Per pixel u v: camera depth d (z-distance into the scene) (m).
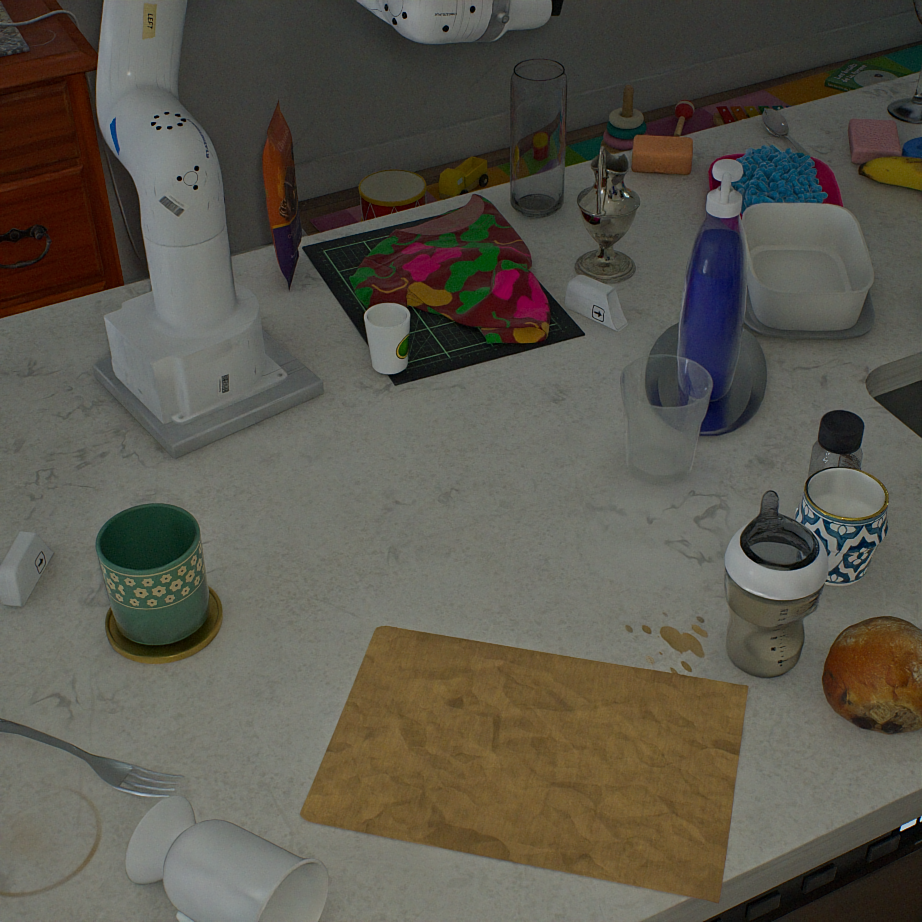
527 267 1.672
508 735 1.189
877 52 4.320
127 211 3.163
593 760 1.168
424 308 1.658
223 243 1.440
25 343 1.628
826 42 4.210
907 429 1.484
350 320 1.651
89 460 1.470
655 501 1.407
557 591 1.316
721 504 1.402
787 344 1.601
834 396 1.528
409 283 1.680
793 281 1.685
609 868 1.090
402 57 3.629
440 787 1.151
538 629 1.281
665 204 1.836
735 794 1.142
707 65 4.060
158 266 1.433
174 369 1.454
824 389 1.538
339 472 1.448
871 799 1.136
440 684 1.232
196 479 1.444
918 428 1.661
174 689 1.235
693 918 1.092
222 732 1.198
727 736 1.184
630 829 1.117
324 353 1.603
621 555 1.350
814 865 1.134
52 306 1.684
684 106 3.954
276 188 1.622
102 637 1.283
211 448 1.481
